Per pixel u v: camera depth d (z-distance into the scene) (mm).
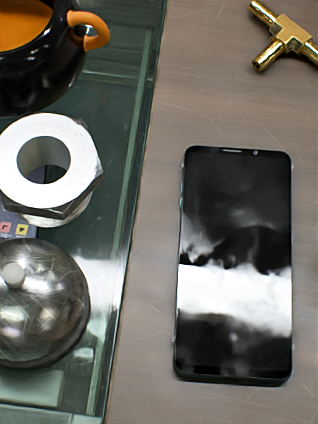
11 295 503
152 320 552
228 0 655
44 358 528
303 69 633
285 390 537
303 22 649
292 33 626
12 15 629
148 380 537
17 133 555
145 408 530
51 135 556
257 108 618
